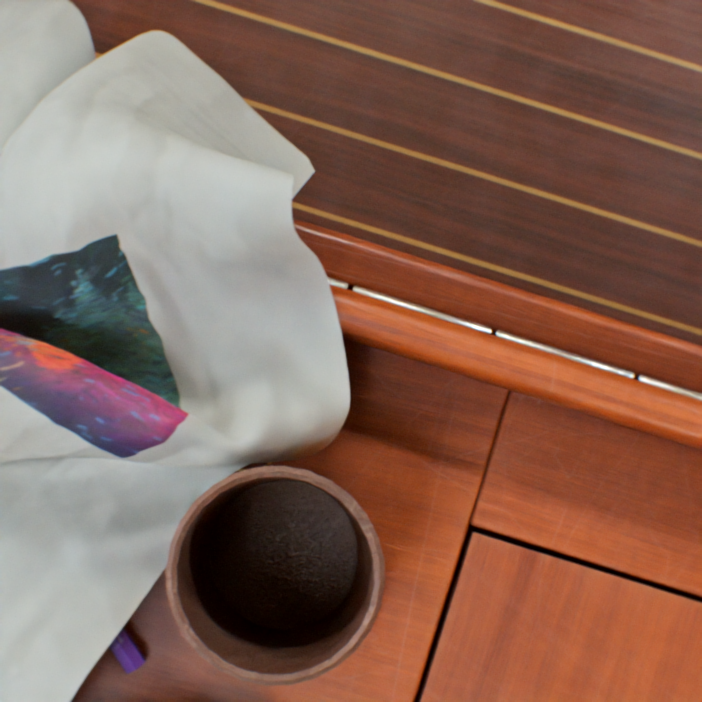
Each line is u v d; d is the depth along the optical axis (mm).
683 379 602
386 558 582
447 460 583
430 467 583
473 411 583
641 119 1332
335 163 1329
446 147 1330
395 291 603
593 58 1333
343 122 1330
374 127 1330
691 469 583
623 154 1331
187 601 512
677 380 602
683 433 555
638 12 1334
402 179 1329
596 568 597
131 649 572
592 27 1334
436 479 583
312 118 1330
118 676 580
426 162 1330
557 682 581
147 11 1333
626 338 603
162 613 581
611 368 601
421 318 556
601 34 1334
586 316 603
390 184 1329
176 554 499
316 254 603
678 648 581
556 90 1332
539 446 583
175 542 499
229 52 1332
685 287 1327
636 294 1327
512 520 582
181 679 580
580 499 583
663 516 583
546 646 581
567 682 581
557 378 554
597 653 581
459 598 581
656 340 603
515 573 582
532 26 1334
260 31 1332
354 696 580
